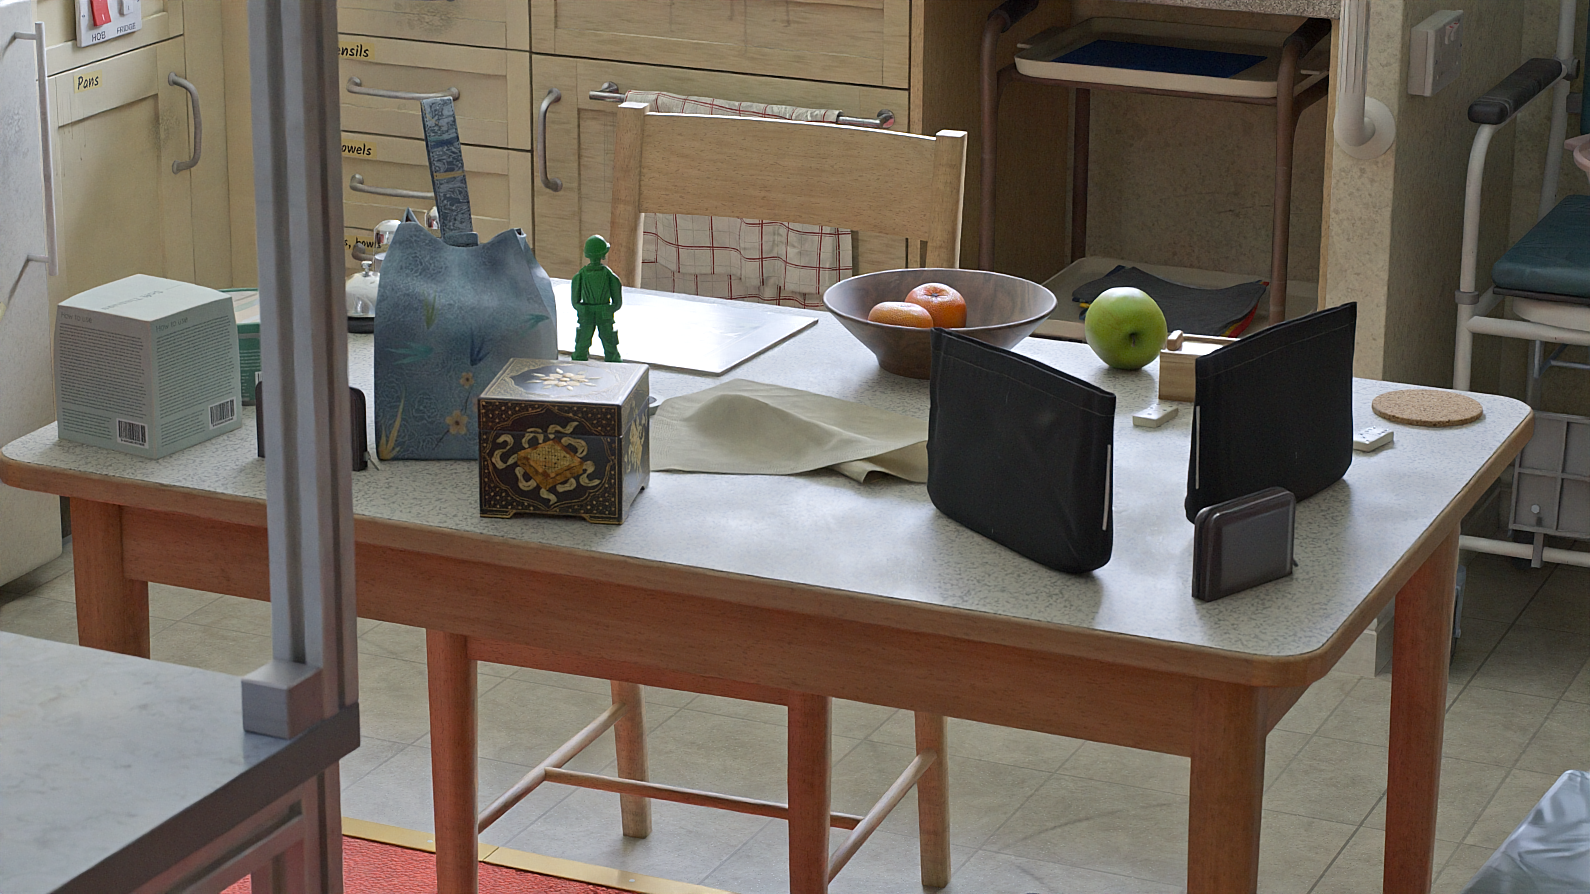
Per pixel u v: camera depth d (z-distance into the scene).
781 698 3.618
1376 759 4.477
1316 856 4.198
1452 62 4.630
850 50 4.900
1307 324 3.055
